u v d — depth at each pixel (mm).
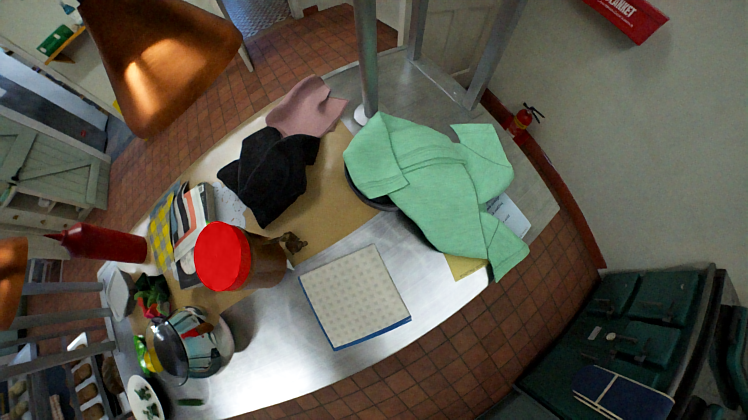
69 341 896
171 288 336
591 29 490
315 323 329
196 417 249
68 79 660
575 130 935
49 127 765
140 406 230
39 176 649
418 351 1098
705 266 366
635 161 621
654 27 244
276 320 329
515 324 1108
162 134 1594
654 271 627
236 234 218
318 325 329
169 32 79
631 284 732
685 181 398
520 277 1189
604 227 992
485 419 868
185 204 353
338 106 435
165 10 71
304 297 341
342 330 320
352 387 1037
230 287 204
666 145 435
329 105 436
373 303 333
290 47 1796
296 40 1832
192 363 186
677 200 454
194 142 1517
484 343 1090
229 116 1565
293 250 333
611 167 790
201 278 203
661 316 433
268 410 958
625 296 718
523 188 385
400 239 365
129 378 255
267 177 330
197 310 254
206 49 108
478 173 378
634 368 391
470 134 410
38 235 871
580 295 1116
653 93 401
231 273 206
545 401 646
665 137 427
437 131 378
